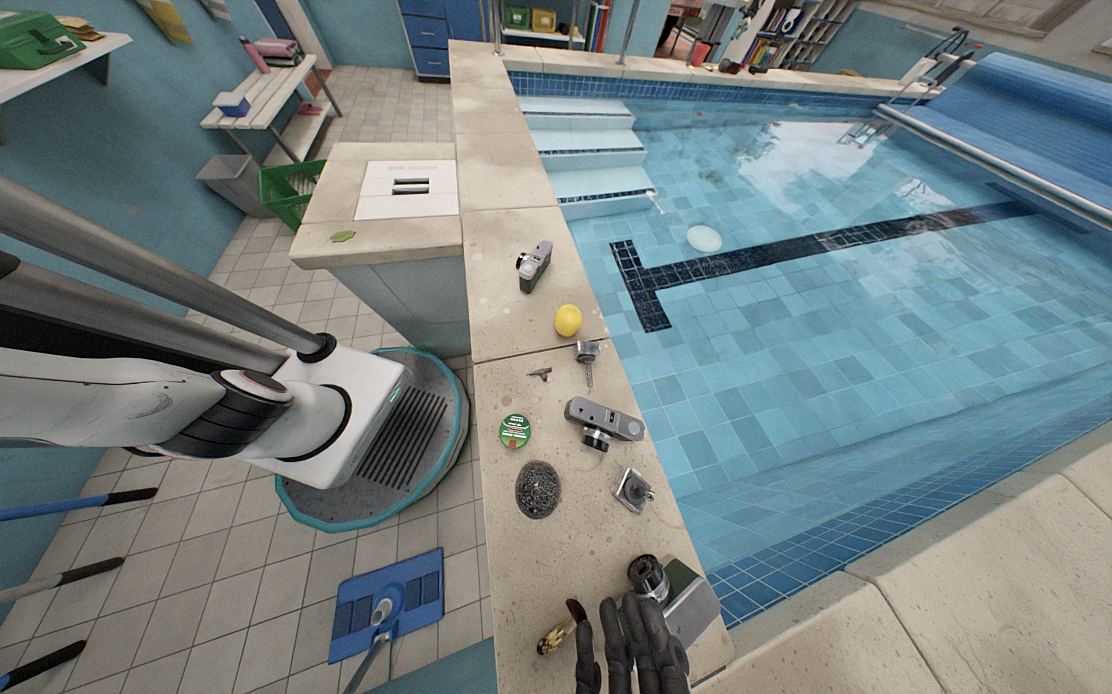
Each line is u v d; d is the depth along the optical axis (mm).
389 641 724
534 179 744
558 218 659
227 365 494
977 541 369
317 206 581
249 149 1717
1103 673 308
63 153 943
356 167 676
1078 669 308
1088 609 341
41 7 945
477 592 848
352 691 585
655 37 3554
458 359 1270
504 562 300
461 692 637
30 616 723
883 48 3322
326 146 2126
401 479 783
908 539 387
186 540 836
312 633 763
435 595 803
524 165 779
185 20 1441
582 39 3088
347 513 729
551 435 380
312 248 515
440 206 632
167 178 1244
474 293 502
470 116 916
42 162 895
